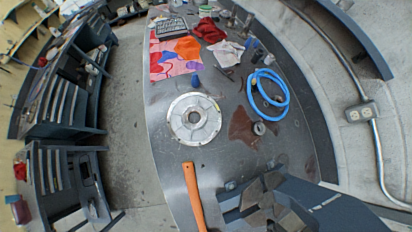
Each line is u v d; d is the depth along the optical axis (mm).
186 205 243
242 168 287
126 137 1068
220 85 356
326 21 137
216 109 314
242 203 205
